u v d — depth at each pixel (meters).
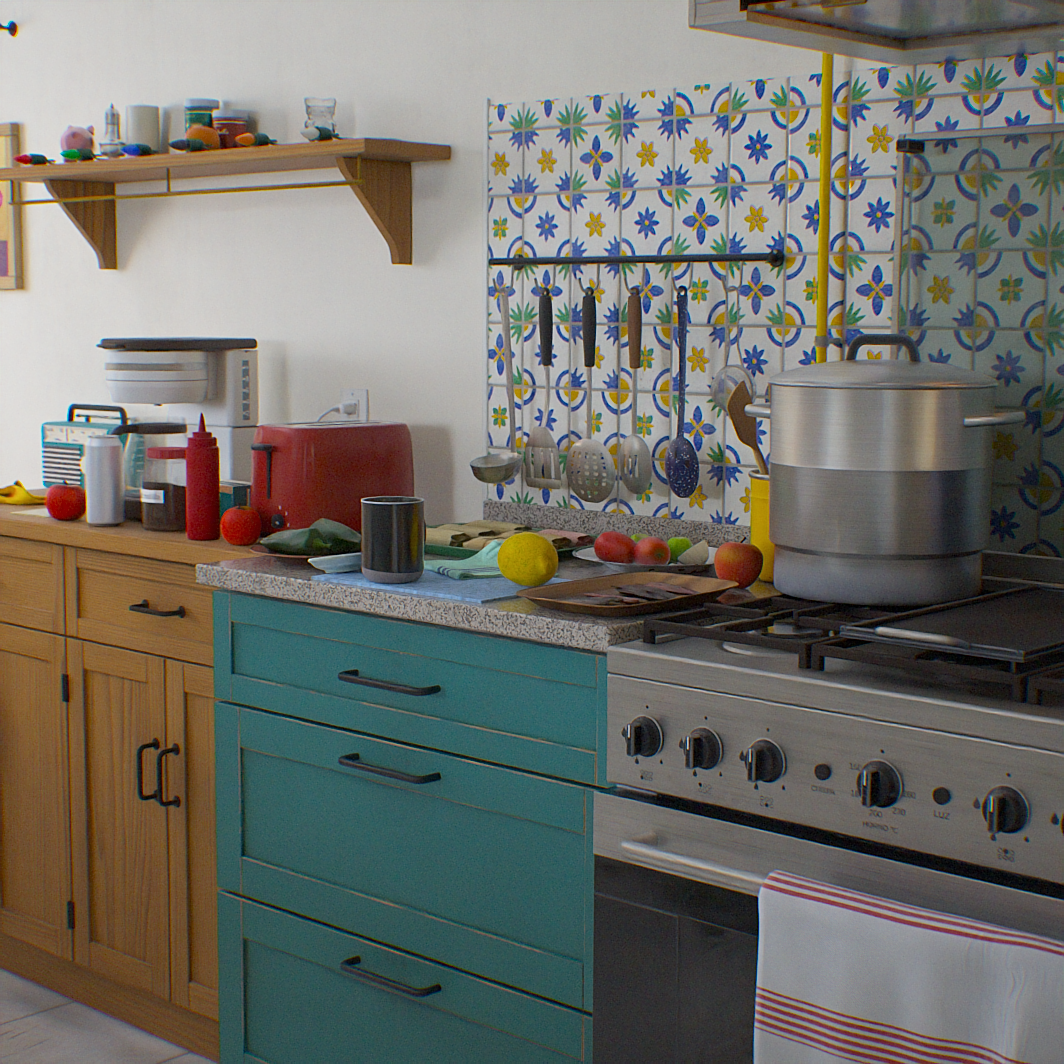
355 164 3.177
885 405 2.256
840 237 2.688
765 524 2.580
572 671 2.309
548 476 3.012
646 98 2.905
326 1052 2.702
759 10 2.196
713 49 2.817
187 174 3.598
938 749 1.909
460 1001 2.493
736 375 2.832
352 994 2.652
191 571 3.093
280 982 2.760
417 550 2.533
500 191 3.130
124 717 3.268
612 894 2.200
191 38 3.657
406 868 2.553
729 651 2.208
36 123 4.039
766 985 1.967
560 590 2.437
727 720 2.089
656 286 2.922
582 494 2.977
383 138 3.315
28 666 3.463
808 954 1.927
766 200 2.769
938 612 2.215
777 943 1.953
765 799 2.062
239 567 2.721
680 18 2.854
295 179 3.483
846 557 2.297
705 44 2.826
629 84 2.931
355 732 2.603
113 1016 3.412
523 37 3.072
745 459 2.834
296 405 3.534
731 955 2.331
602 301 2.999
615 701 2.199
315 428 3.050
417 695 2.450
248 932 2.793
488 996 2.456
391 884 2.577
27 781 3.498
